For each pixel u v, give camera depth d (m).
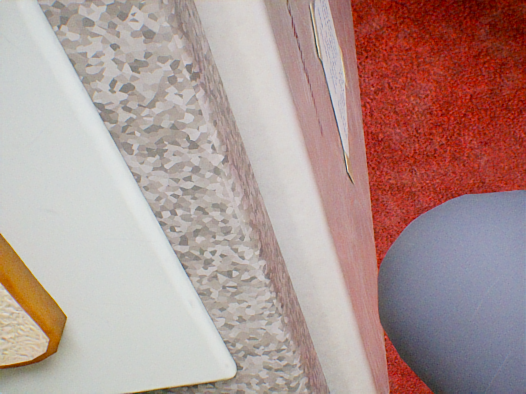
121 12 0.240
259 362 0.341
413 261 0.092
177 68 0.252
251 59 0.312
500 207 0.092
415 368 0.094
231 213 0.290
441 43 1.222
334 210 0.412
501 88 1.269
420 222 0.096
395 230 1.463
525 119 1.305
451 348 0.087
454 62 1.242
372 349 0.475
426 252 0.091
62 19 0.242
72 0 0.238
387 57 1.239
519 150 1.344
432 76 1.258
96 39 0.246
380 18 1.198
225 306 0.319
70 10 0.240
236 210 0.290
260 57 0.313
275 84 0.322
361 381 0.438
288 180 0.349
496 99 1.282
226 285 0.312
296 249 0.374
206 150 0.272
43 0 0.238
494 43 1.220
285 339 0.333
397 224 1.454
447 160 1.361
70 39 0.246
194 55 0.258
